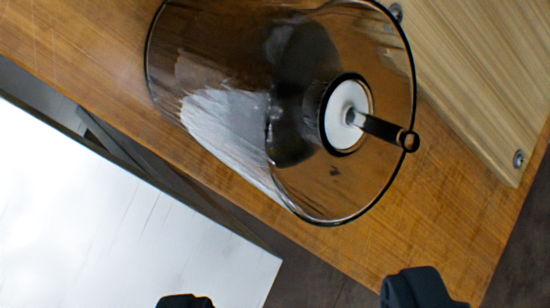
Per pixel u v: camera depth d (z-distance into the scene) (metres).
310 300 1.698
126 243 0.458
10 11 0.304
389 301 0.110
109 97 0.342
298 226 0.440
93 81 0.335
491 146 0.520
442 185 0.521
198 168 0.384
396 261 0.509
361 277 0.489
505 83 0.512
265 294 0.545
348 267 0.478
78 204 0.431
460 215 0.545
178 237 0.483
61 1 0.317
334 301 1.752
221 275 0.514
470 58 0.480
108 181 0.440
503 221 0.586
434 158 0.508
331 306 1.750
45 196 0.416
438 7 0.448
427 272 0.108
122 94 0.346
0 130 0.391
